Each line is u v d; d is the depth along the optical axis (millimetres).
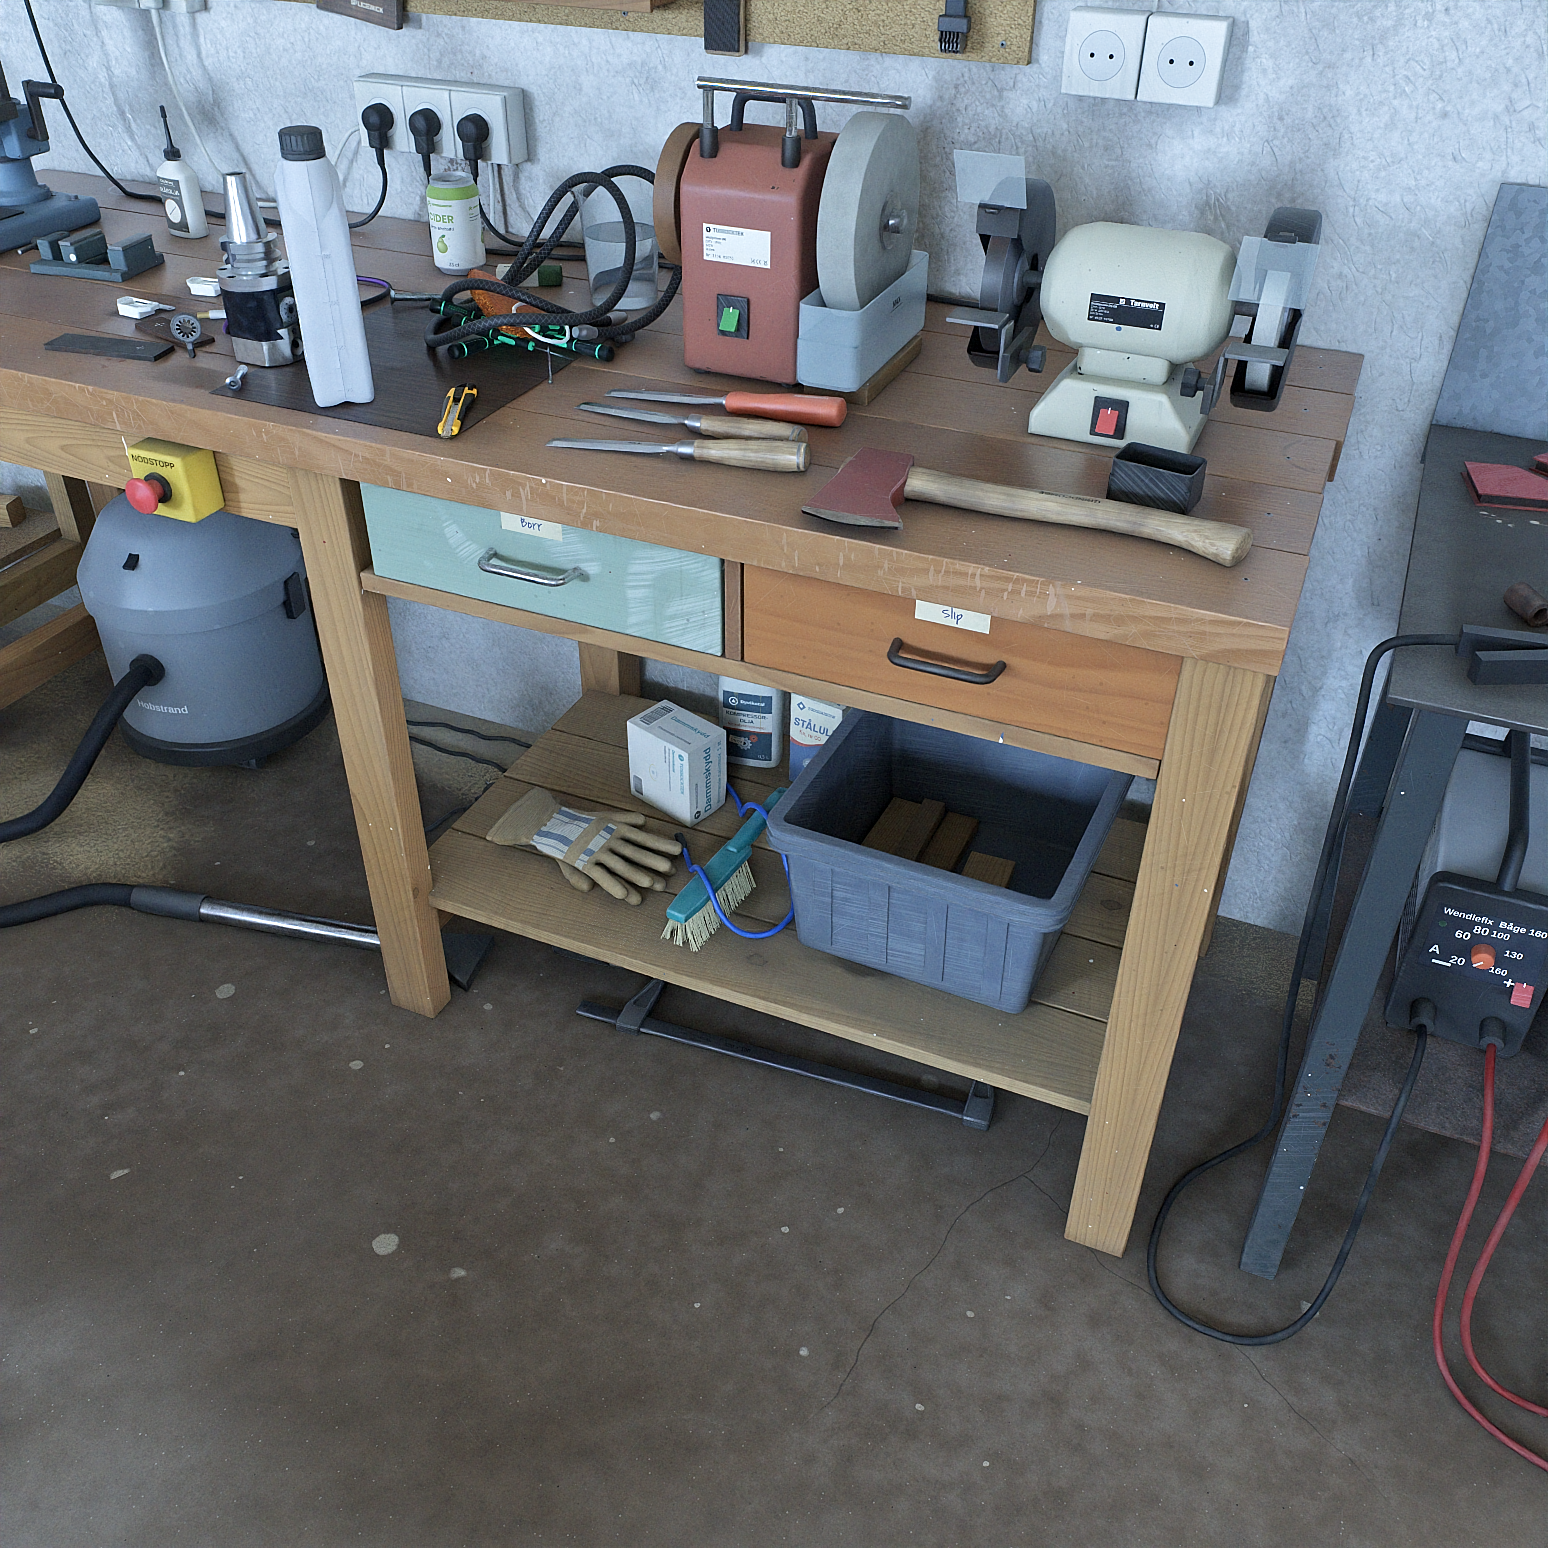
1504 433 1628
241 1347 1575
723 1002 2010
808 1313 1616
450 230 1823
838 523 1263
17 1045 1931
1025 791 1957
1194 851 1337
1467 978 1499
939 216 1779
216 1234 1692
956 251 1794
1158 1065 1495
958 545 1258
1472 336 1589
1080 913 1867
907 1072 1908
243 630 2275
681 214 1490
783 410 1467
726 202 1462
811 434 1455
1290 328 1437
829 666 1394
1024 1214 1727
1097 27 1563
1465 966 1492
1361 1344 1591
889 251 1519
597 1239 1692
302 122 2071
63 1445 1483
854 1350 1579
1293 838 2049
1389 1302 1635
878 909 1703
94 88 2184
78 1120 1828
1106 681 1282
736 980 1760
